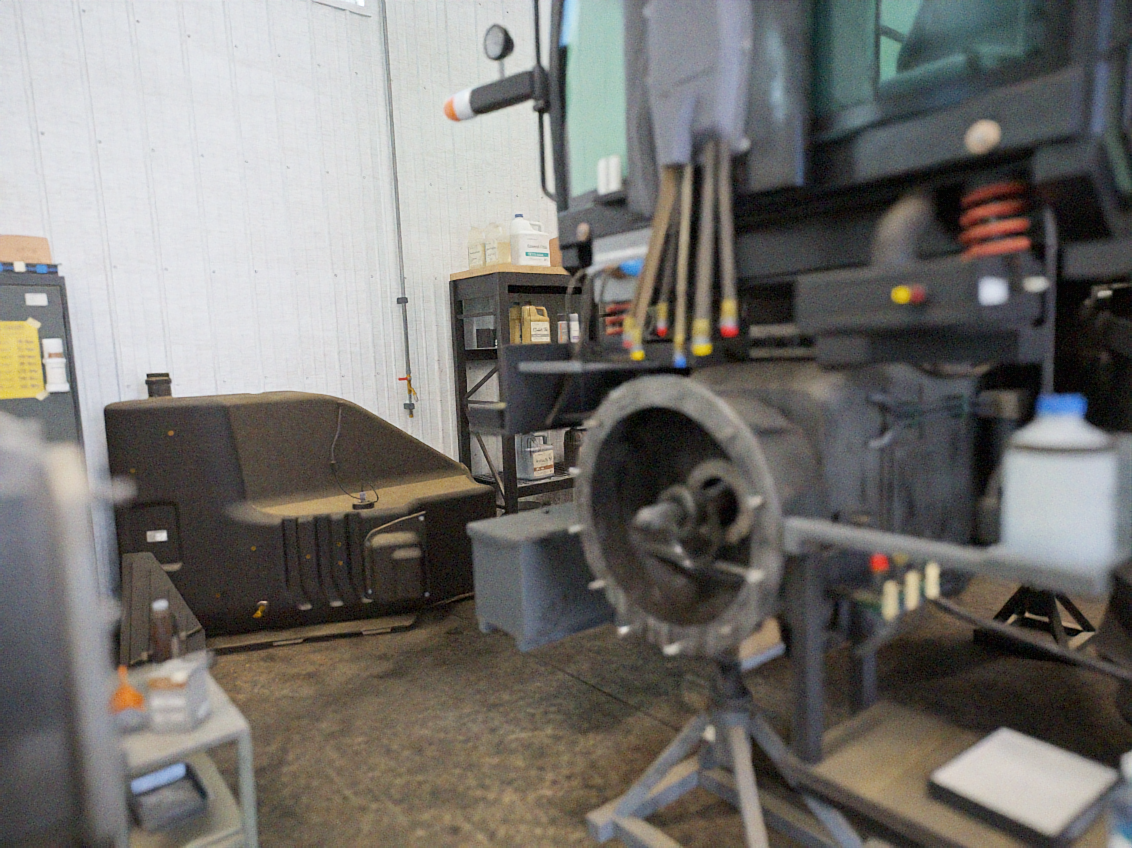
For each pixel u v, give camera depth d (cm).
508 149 523.6
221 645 371.2
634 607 199.3
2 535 78.7
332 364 453.8
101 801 80.9
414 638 380.5
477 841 222.1
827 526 152.2
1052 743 264.7
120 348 384.3
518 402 241.2
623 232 231.4
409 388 476.5
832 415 184.9
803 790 165.7
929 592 167.2
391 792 248.4
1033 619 367.1
